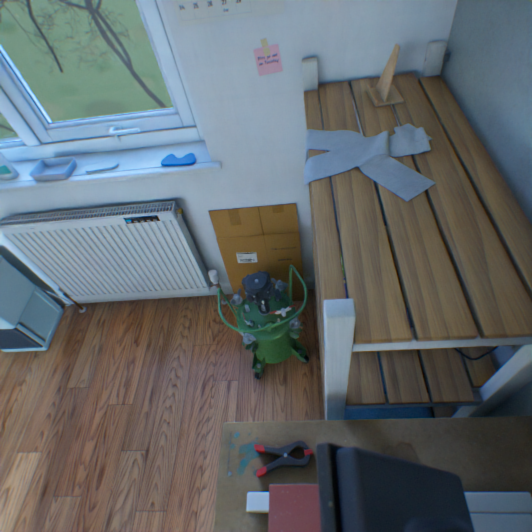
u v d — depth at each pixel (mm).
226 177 1432
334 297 626
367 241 694
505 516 582
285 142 1302
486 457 671
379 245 684
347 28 1008
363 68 1093
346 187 798
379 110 972
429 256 653
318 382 1704
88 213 1522
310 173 842
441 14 977
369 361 895
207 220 1629
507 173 774
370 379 867
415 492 348
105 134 1460
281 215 1577
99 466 1603
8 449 1705
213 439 1609
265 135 1280
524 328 547
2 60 1249
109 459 1616
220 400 1714
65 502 1533
